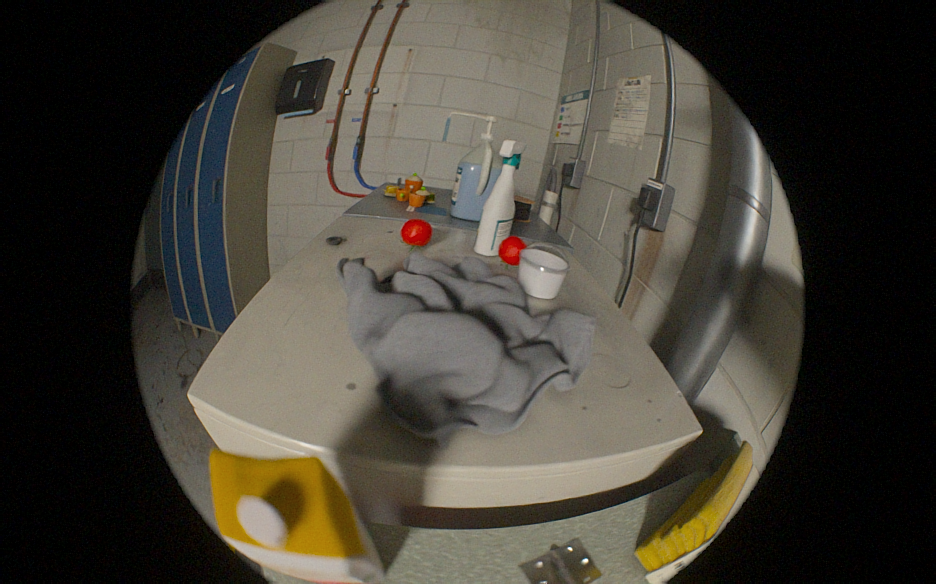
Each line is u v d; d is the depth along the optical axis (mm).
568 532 234
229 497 60
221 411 190
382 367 284
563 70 1117
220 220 976
